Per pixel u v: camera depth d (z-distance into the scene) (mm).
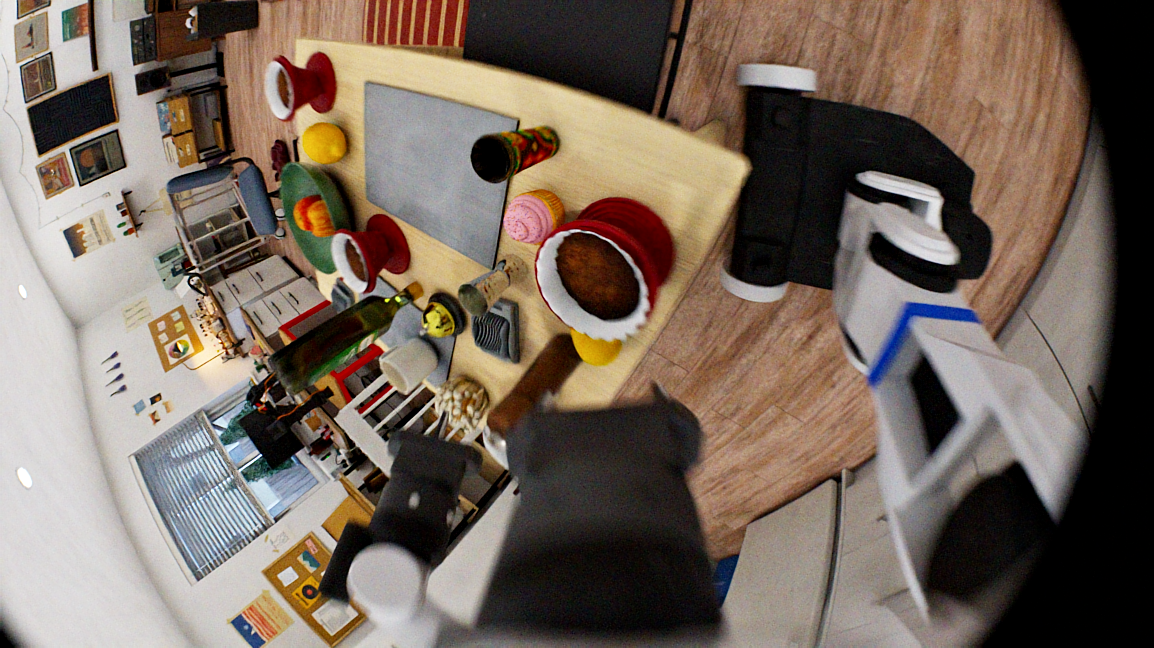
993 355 94
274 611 1345
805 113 551
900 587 265
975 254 279
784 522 990
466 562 1527
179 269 3244
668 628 58
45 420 1028
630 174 339
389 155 534
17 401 775
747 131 660
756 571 913
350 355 525
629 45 511
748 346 1023
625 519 94
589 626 64
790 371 949
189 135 2701
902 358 219
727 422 1177
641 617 61
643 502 102
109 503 1293
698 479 1377
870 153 497
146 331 2726
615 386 468
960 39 261
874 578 382
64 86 1446
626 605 64
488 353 576
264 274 3011
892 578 317
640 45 501
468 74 396
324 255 764
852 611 360
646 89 530
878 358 234
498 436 363
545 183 403
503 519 1763
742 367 1062
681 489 116
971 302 447
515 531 111
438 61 412
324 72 555
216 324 2570
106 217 2414
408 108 468
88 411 1800
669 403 190
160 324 2843
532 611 70
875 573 393
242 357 2863
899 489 137
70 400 1552
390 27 1330
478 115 408
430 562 284
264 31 1978
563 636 62
